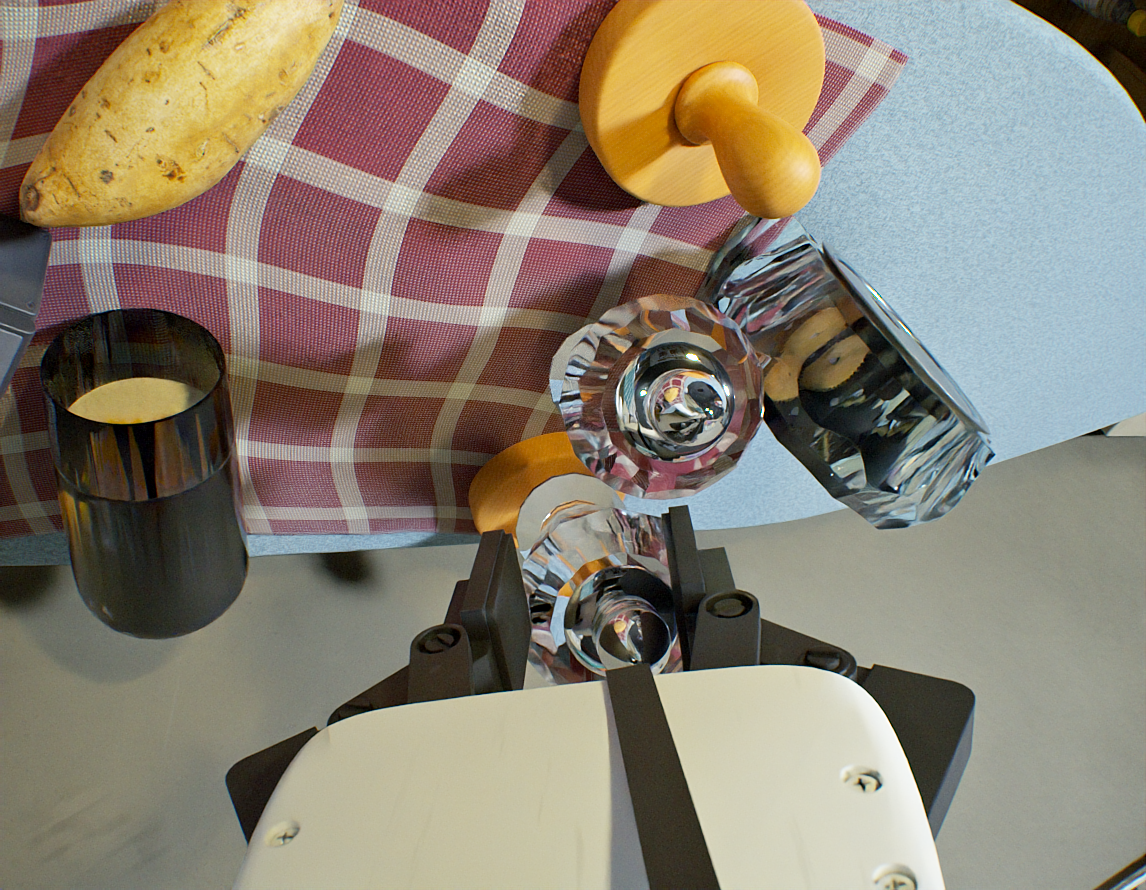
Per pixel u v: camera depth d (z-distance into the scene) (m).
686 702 0.133
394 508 0.460
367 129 0.289
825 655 0.157
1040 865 0.549
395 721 0.142
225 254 0.310
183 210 0.291
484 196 0.324
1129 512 0.909
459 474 0.455
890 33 0.317
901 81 0.337
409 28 0.266
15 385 0.323
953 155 0.378
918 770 0.132
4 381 0.257
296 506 0.436
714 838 0.105
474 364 0.392
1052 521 0.839
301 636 0.495
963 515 0.792
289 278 0.327
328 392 0.380
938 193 0.395
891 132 0.358
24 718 0.404
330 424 0.396
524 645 0.211
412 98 0.285
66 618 0.451
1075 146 0.394
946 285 0.452
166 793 0.411
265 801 0.150
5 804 0.368
